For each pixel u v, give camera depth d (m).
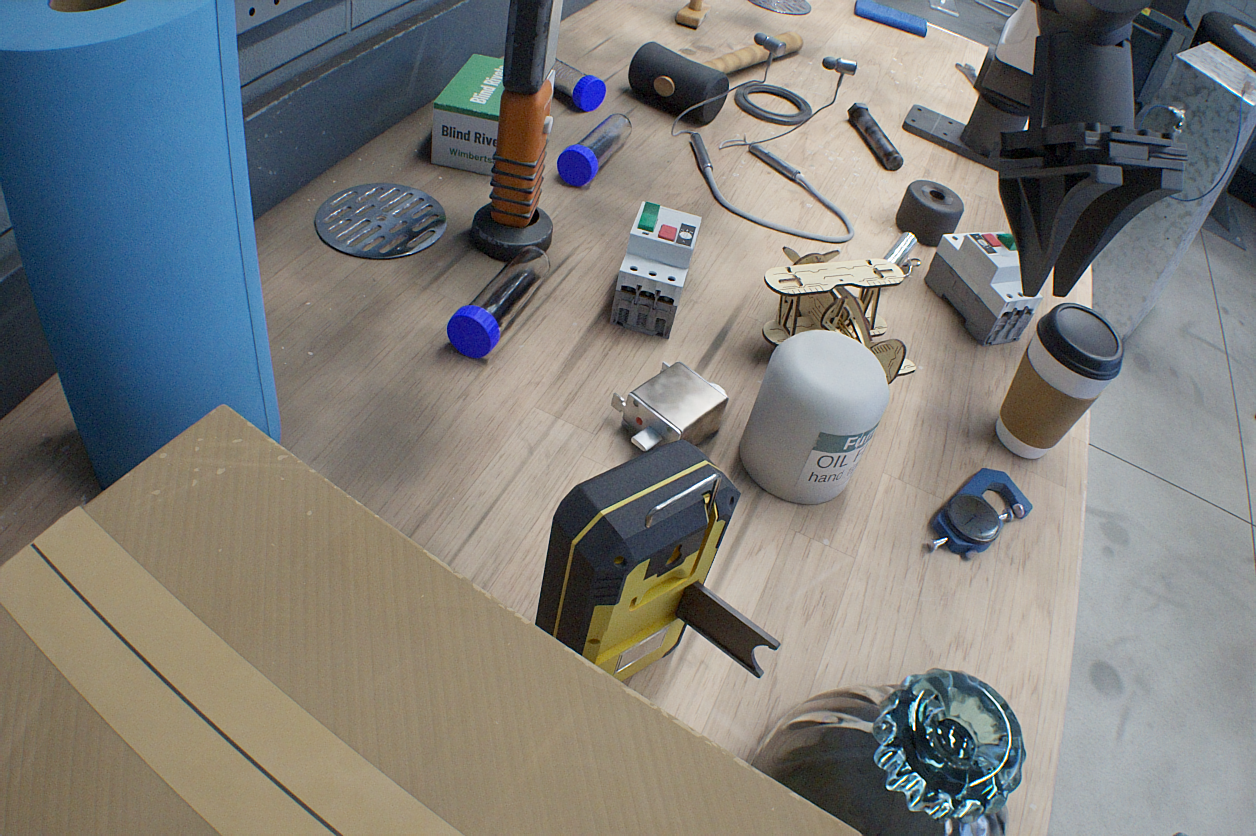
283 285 0.626
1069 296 0.795
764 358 0.653
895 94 1.051
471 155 0.754
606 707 0.295
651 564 0.367
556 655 0.306
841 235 0.791
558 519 0.364
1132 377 2.292
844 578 0.525
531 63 0.575
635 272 0.619
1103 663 1.608
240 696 0.274
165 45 0.304
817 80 1.034
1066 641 0.515
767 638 0.397
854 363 0.523
